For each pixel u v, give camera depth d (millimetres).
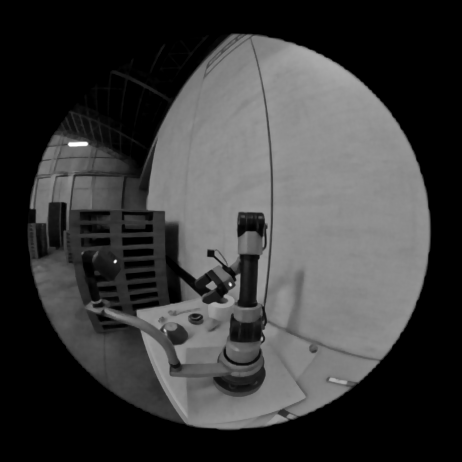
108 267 222
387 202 284
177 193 1856
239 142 880
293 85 482
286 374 303
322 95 381
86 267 208
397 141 185
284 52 406
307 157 533
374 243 334
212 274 468
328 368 278
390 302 242
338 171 432
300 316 560
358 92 227
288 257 638
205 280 492
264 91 652
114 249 1249
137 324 219
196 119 1495
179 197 1783
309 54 287
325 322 456
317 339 465
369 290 330
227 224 997
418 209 172
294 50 340
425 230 147
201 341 523
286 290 637
